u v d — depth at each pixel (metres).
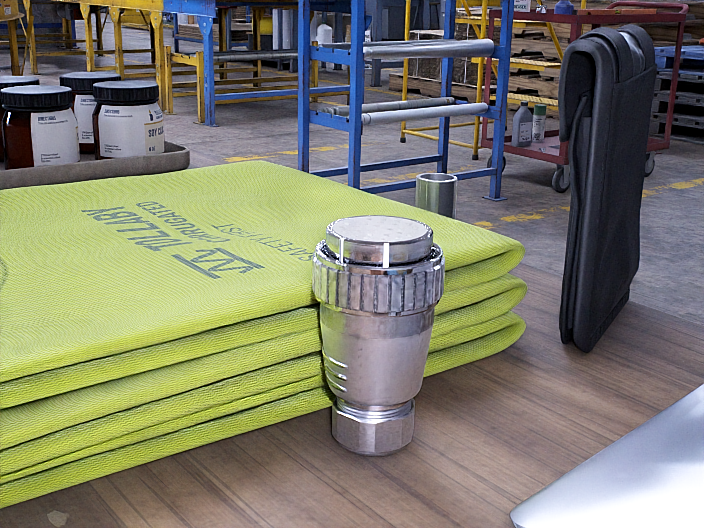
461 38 7.377
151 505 0.360
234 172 0.659
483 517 0.357
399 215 0.554
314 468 0.389
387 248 0.365
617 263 0.531
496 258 0.505
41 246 0.488
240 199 0.601
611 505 0.336
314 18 9.675
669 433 0.378
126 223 0.538
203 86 6.081
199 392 0.391
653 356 0.512
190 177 0.642
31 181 0.855
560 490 0.354
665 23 6.142
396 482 0.380
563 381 0.478
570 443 0.415
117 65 7.091
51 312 0.405
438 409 0.444
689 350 0.522
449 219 0.540
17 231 0.519
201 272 0.455
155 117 0.936
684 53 5.778
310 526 0.348
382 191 3.809
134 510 0.356
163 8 6.383
